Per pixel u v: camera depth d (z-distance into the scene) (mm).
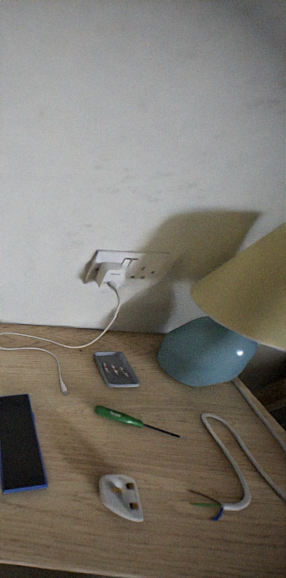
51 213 359
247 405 409
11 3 212
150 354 500
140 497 303
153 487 312
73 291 480
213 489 311
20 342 523
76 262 424
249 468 332
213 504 297
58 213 358
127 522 284
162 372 463
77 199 340
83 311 524
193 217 346
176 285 446
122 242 386
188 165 297
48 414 391
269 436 368
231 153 284
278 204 323
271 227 348
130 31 219
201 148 282
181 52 226
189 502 300
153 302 485
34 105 265
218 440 357
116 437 363
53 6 212
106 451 347
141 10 210
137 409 400
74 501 299
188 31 216
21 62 240
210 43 221
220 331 365
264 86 239
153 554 262
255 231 354
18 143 293
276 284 266
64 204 347
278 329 274
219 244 375
